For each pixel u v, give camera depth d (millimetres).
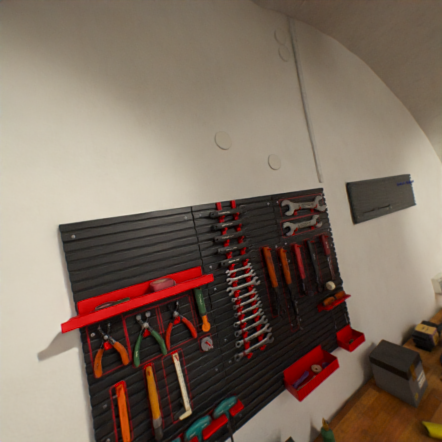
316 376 872
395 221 1585
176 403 676
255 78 1030
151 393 616
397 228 1589
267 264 883
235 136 935
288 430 913
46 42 637
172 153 786
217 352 760
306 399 981
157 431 610
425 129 1955
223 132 893
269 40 1105
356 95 1484
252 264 884
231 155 914
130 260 653
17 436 530
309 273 1048
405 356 1099
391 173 1631
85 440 586
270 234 938
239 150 938
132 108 732
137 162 721
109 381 596
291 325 944
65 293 589
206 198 836
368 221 1405
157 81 785
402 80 1661
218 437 740
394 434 927
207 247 792
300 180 1115
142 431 625
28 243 564
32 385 546
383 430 945
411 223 1706
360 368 1199
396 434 927
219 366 759
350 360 1166
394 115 1737
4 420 522
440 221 1974
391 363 1069
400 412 1005
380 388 1125
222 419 690
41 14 640
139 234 673
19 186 569
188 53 861
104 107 689
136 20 772
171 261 714
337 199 1260
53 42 645
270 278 884
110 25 727
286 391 931
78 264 587
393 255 1521
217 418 699
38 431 547
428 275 1744
